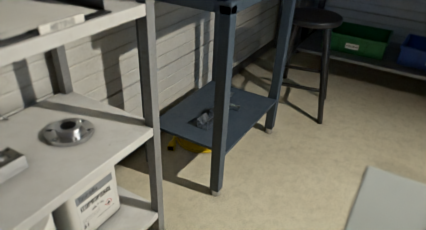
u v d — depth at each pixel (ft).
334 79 7.988
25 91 3.589
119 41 4.501
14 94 3.496
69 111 3.558
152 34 2.905
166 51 5.438
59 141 3.080
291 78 7.939
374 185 1.310
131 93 5.043
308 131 6.204
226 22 3.458
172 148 5.560
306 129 6.254
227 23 3.458
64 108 3.601
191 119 5.097
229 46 3.591
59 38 2.167
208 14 6.143
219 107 4.011
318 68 8.453
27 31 2.079
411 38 7.779
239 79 7.789
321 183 5.107
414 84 7.946
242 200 4.764
